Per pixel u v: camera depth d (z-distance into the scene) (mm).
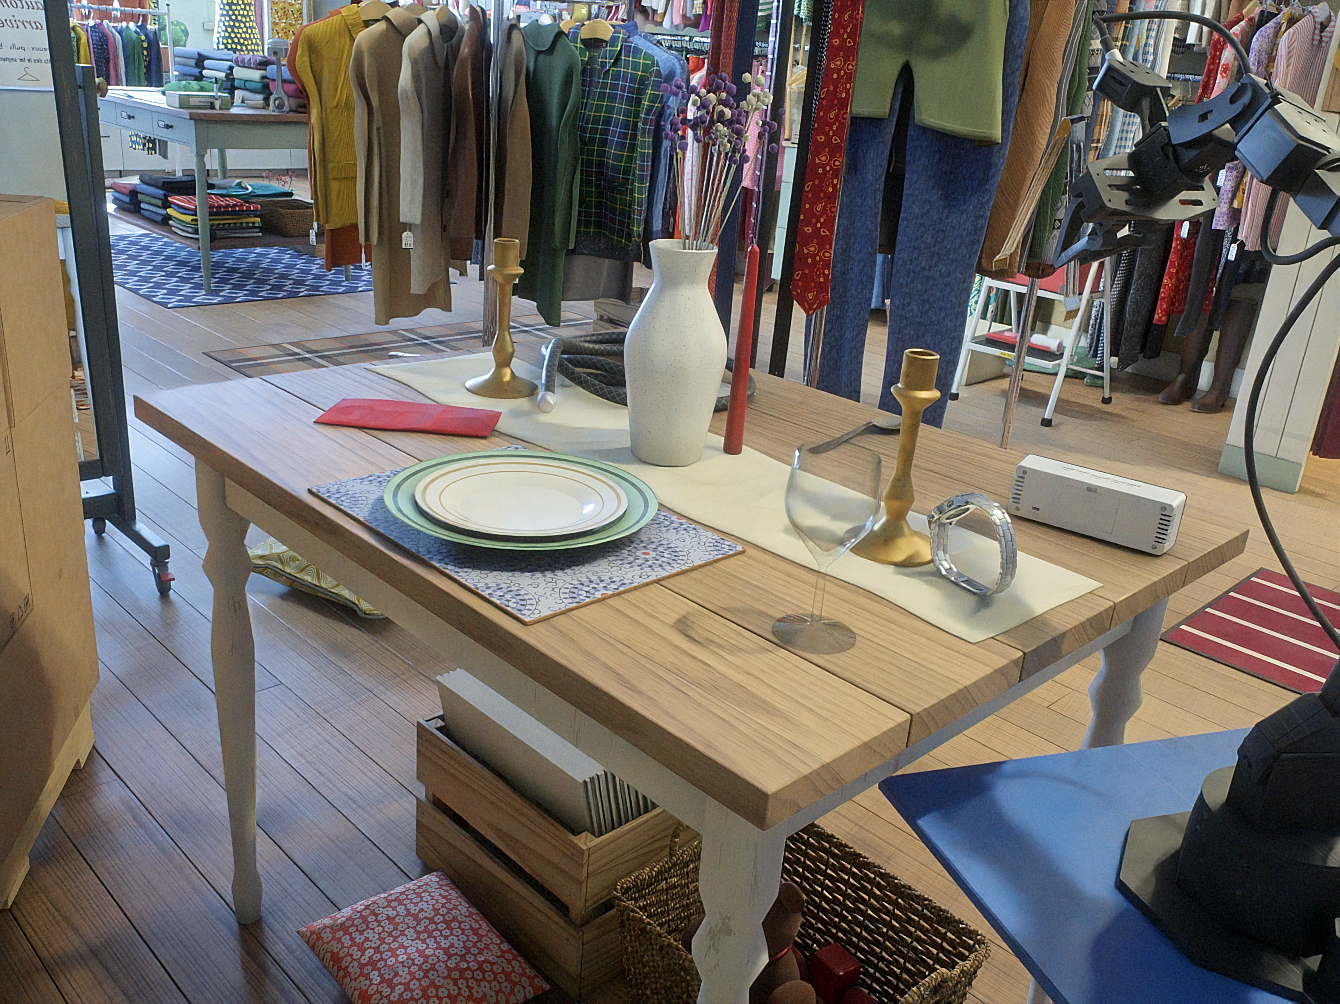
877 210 2492
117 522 2578
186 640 2317
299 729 2059
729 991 876
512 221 3488
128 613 2405
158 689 2144
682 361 1204
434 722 1683
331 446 1244
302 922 1622
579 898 1469
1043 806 994
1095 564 1109
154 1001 1473
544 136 3605
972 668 896
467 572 973
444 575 973
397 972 1452
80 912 1606
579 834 1504
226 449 1210
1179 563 1128
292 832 1799
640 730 801
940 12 2273
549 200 3595
